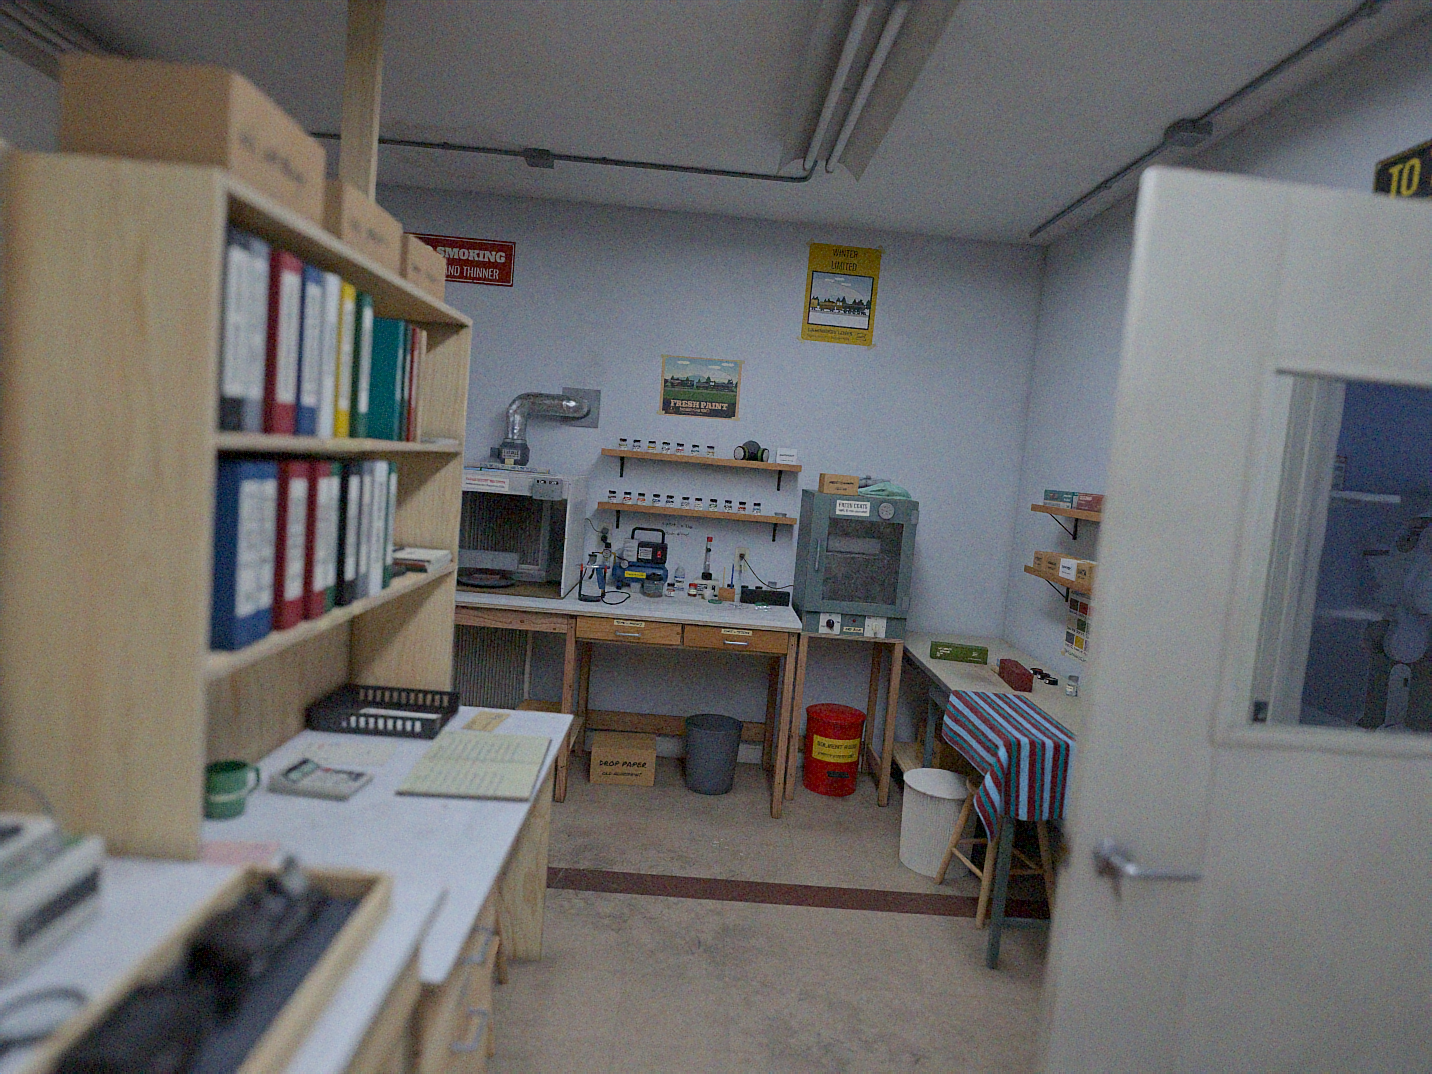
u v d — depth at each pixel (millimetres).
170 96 1191
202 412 1162
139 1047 703
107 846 1208
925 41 2137
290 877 1022
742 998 2446
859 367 4229
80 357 1152
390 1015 1082
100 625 1182
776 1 2182
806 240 4172
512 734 2261
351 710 2363
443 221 4125
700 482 4258
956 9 1937
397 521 2427
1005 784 2649
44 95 3281
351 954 990
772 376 4223
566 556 3699
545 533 4042
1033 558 4033
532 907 2522
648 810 3683
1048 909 3113
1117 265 3427
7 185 1131
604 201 4087
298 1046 856
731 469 4256
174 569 1178
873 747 4391
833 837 3571
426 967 1258
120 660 1187
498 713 2454
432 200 4115
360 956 1022
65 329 1148
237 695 1849
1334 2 1968
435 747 2118
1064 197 3468
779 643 3633
